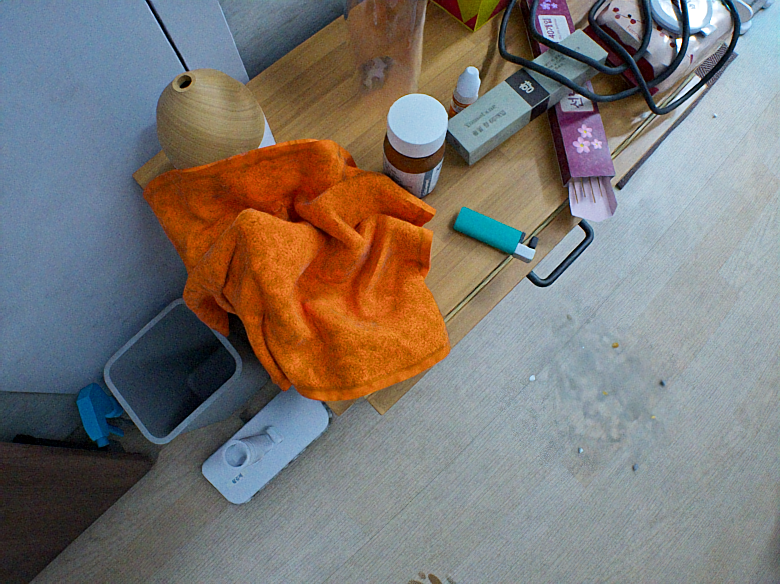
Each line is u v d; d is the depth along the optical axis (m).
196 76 0.315
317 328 0.392
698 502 0.830
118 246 0.503
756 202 0.978
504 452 0.854
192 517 0.820
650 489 0.837
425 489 0.838
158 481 0.833
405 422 0.865
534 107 0.404
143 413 0.636
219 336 0.639
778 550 0.803
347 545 0.814
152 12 0.332
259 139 0.370
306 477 0.840
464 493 0.837
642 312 0.916
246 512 0.824
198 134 0.329
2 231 0.359
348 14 0.476
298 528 0.819
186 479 0.835
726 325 0.912
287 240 0.358
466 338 0.902
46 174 0.356
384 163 0.390
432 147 0.340
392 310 0.393
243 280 0.366
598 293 0.924
